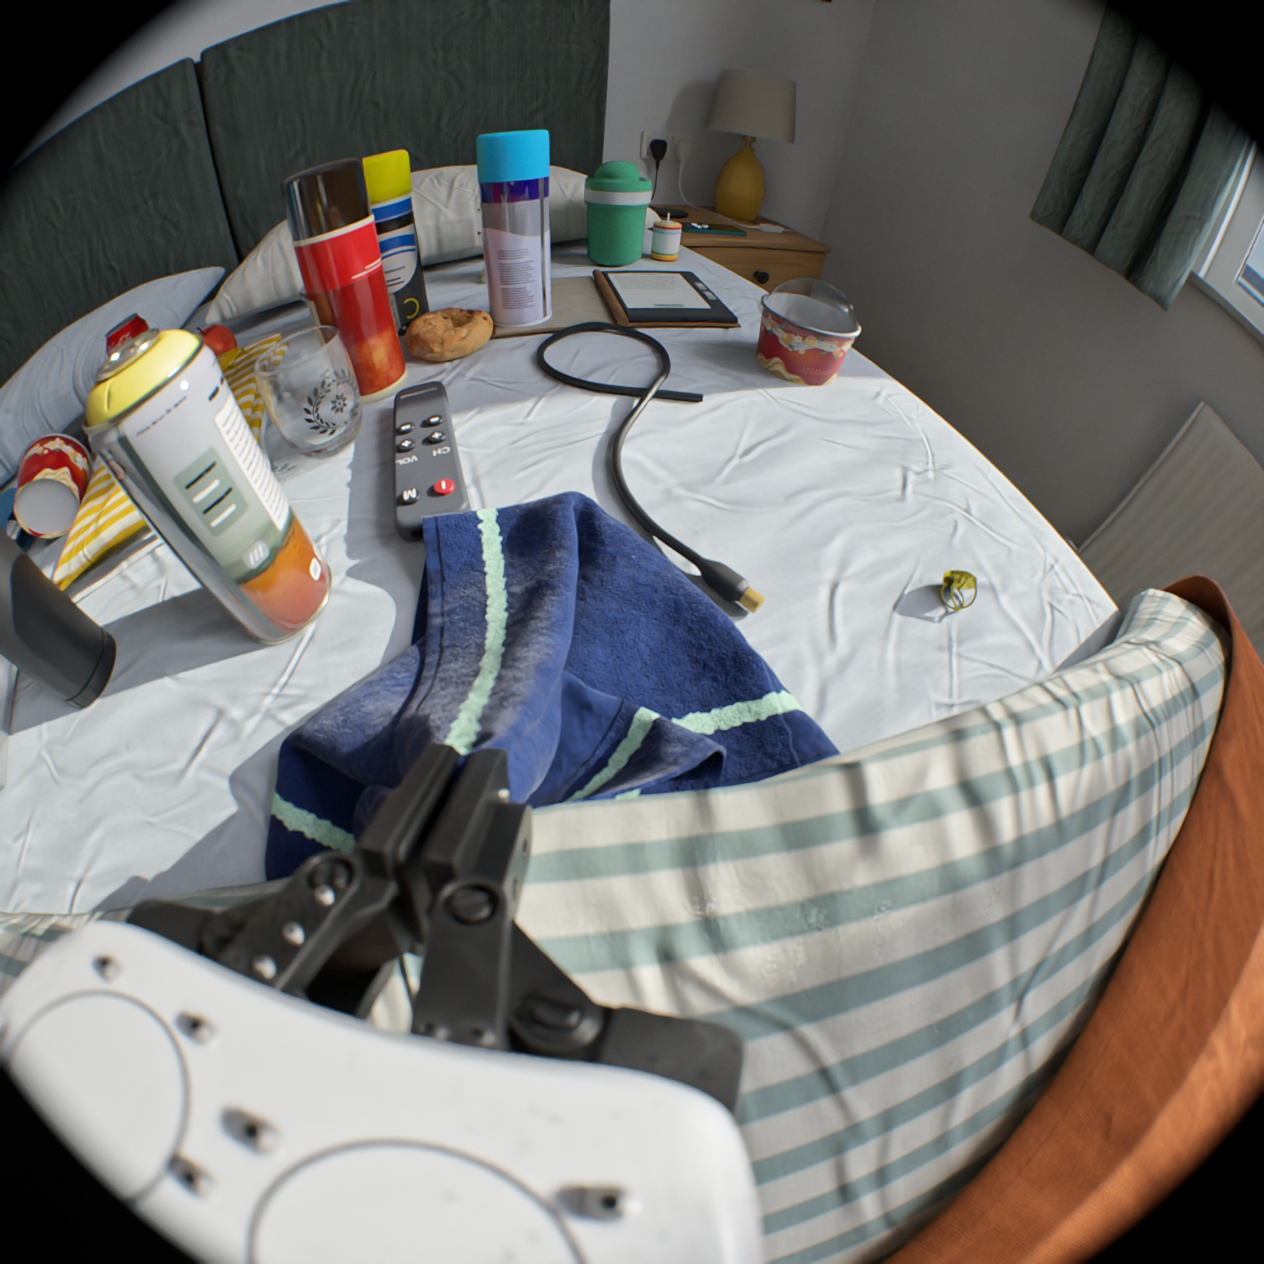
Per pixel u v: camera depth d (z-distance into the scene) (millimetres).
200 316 528
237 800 176
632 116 751
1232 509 464
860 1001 97
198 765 180
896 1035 93
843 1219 61
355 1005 58
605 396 360
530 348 400
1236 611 502
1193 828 110
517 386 362
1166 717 119
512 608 222
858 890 106
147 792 165
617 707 212
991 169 644
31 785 139
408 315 393
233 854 161
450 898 67
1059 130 423
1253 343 309
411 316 396
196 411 122
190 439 124
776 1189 70
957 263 899
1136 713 117
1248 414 389
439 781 93
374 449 311
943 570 290
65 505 238
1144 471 693
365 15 292
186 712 193
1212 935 86
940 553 299
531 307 400
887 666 247
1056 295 706
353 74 395
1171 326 480
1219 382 429
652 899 108
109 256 366
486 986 51
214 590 176
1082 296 647
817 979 99
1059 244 623
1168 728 118
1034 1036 90
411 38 380
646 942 104
